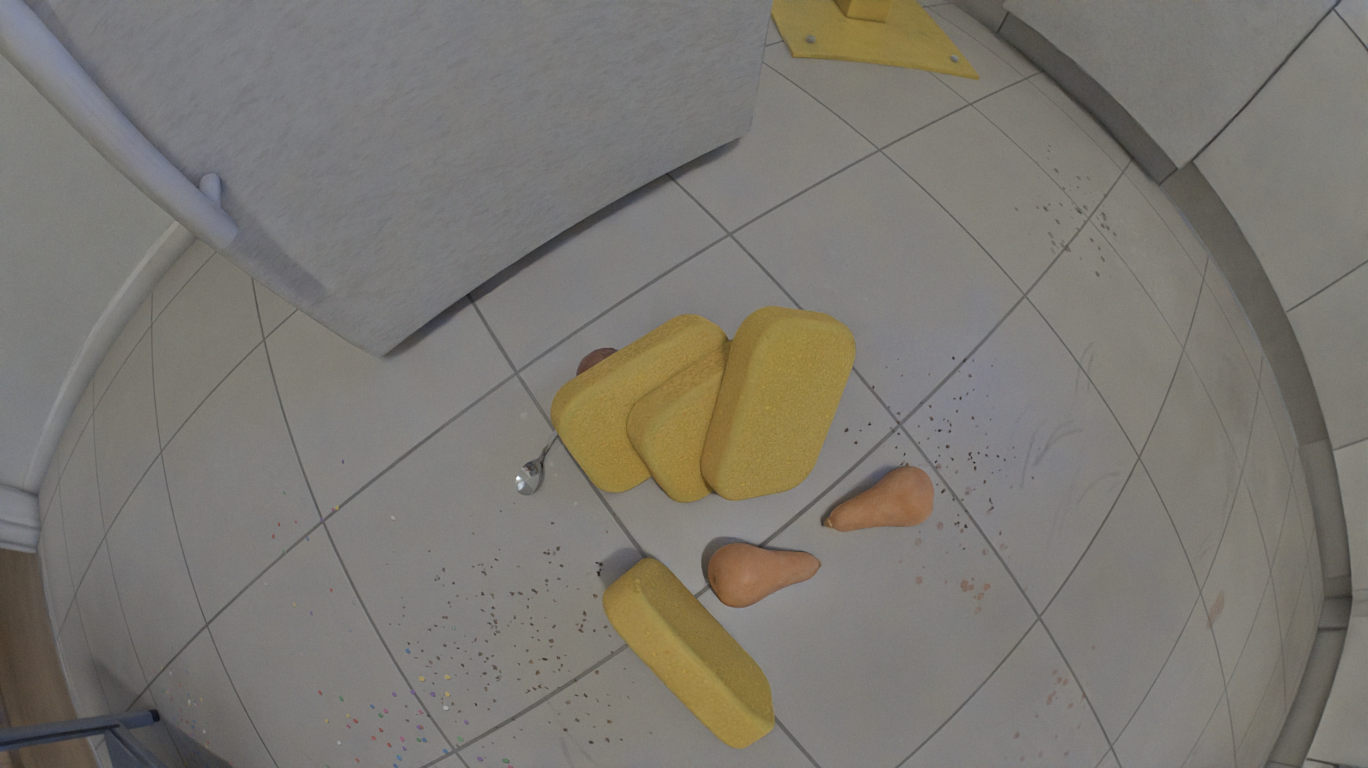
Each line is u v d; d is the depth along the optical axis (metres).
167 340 0.544
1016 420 0.505
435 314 0.490
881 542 0.465
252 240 0.255
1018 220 0.602
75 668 0.307
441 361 0.526
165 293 0.576
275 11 0.143
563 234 0.578
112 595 0.393
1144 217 0.634
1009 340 0.538
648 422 0.389
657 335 0.418
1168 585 0.425
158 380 0.520
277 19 0.148
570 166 0.440
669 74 0.405
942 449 0.495
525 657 0.429
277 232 0.269
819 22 0.734
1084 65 0.620
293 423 0.501
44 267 0.284
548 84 0.336
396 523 0.468
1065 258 0.584
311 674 0.407
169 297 0.572
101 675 0.328
